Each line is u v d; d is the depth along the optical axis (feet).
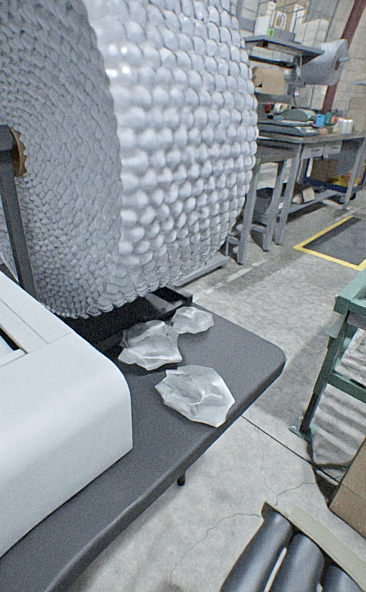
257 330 6.307
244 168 1.888
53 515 1.451
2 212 2.495
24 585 1.264
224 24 1.623
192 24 1.430
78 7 1.211
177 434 1.843
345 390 3.826
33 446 1.212
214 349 2.461
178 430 1.865
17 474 1.177
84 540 1.373
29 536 1.379
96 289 1.932
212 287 7.630
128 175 1.360
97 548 1.397
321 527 1.342
